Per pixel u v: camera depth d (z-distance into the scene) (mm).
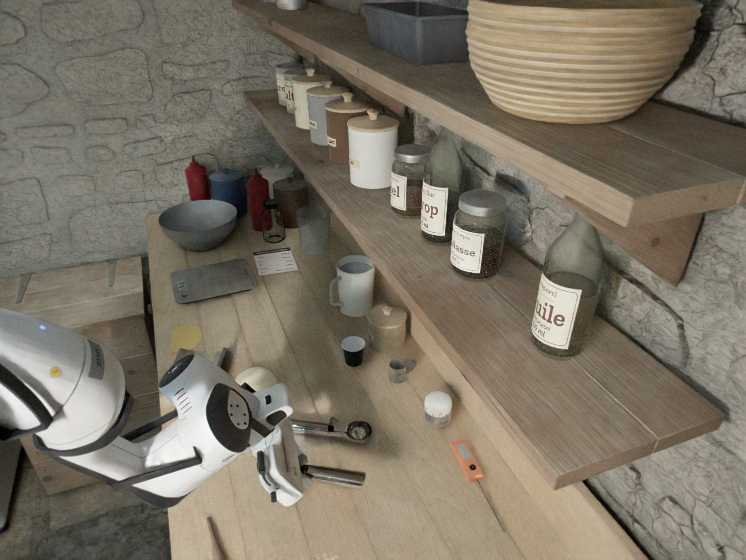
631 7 628
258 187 1961
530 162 503
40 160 1989
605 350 738
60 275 2051
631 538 861
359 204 1157
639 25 477
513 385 679
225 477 1103
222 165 2249
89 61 1895
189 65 2018
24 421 533
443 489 1078
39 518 2013
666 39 492
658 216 418
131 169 2125
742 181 434
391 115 1447
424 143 1290
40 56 1841
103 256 2252
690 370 699
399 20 853
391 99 1273
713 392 673
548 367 708
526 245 981
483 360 720
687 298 683
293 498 862
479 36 549
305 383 1347
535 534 995
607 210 424
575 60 496
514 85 547
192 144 2157
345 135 1319
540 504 1033
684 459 730
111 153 2064
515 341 755
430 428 1215
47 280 2020
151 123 2066
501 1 644
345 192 1214
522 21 501
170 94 2045
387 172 1215
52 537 1948
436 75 782
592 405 649
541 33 497
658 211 415
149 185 2181
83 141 2015
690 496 743
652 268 628
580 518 920
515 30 511
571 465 574
